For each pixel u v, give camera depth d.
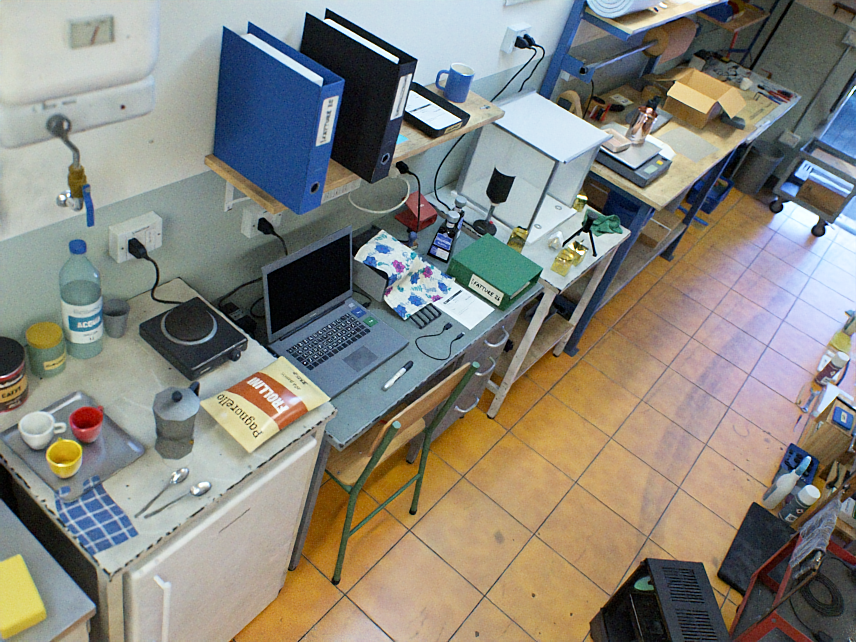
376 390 1.996
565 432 3.112
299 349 2.004
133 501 1.419
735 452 3.292
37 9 0.943
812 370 3.919
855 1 4.724
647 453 3.145
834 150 5.109
